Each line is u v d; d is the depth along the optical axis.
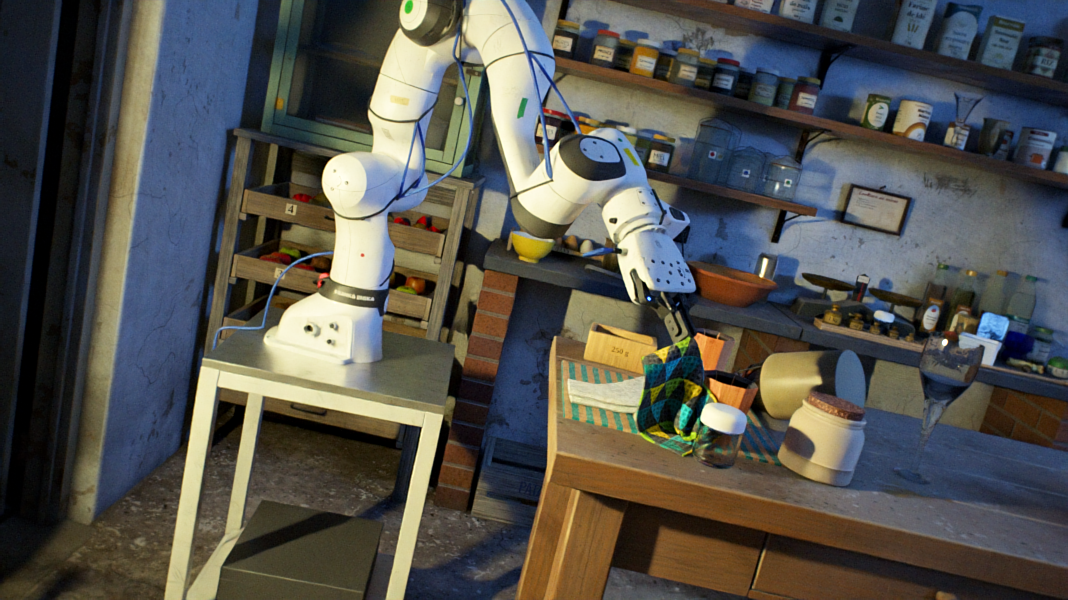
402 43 1.524
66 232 2.053
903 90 2.901
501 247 2.819
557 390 1.349
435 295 2.626
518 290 3.065
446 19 1.406
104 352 2.156
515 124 1.390
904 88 2.900
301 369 1.525
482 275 3.059
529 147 1.397
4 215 1.989
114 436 2.264
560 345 1.643
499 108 1.381
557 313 3.078
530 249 2.606
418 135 1.579
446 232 2.649
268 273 2.626
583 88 2.924
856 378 1.410
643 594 2.540
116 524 2.268
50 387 2.130
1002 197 2.960
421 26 1.412
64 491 2.199
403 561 1.562
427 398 1.526
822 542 1.104
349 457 3.008
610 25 2.882
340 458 2.983
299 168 2.978
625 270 1.263
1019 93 2.829
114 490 2.341
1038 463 1.589
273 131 2.612
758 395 1.454
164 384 2.522
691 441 1.216
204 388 1.480
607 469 1.092
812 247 3.008
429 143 2.613
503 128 1.387
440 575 2.388
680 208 2.994
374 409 1.501
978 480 1.391
